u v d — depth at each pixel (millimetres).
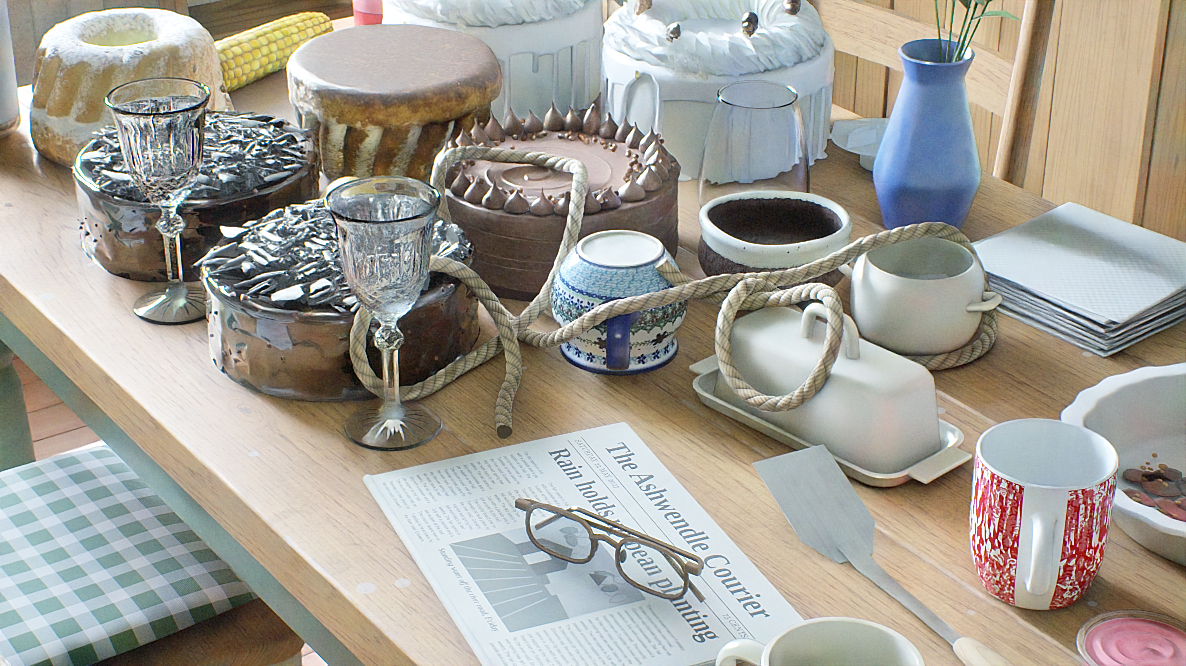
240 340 1541
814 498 1384
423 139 1820
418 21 1985
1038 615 1302
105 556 1866
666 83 1867
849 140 1889
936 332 1567
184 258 1700
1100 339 1600
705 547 1357
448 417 1517
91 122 1887
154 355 1599
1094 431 1438
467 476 1433
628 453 1461
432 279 1560
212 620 1833
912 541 1376
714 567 1337
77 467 1999
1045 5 2133
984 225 1814
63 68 1877
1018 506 1268
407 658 1267
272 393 1544
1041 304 1637
